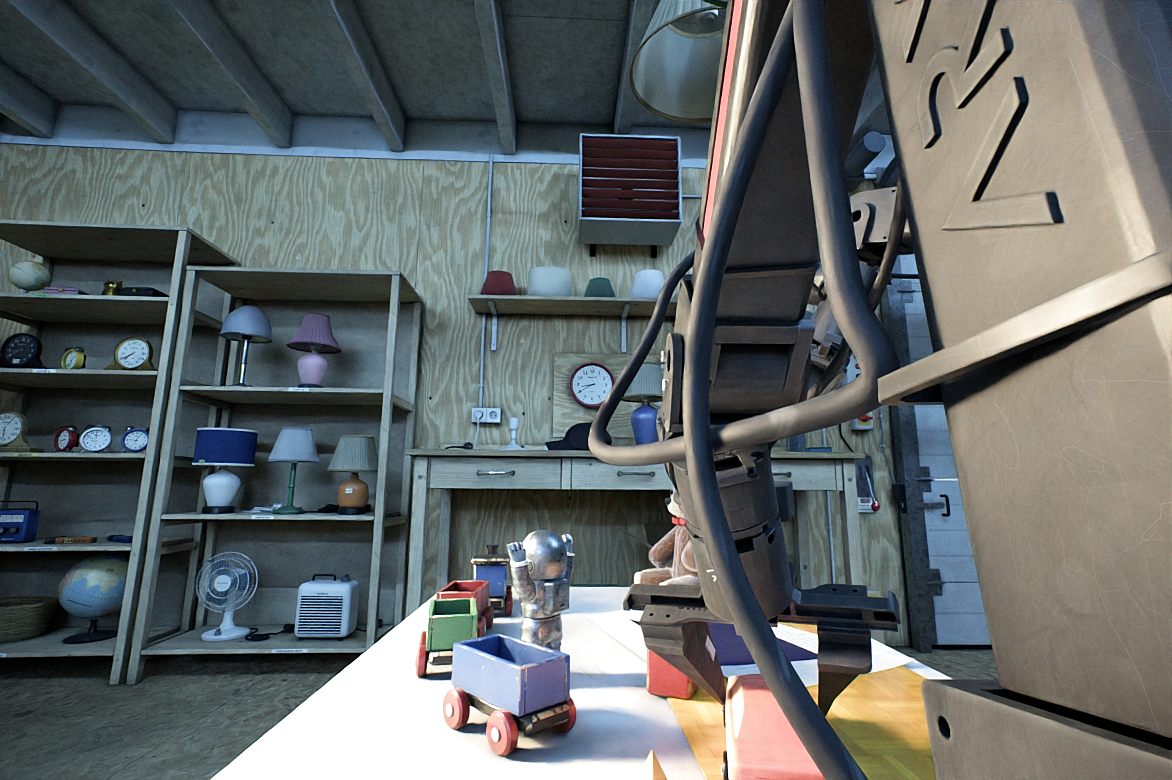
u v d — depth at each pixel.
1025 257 0.077
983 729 0.077
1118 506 0.063
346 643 2.255
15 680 2.190
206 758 1.564
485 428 2.786
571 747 0.402
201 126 3.001
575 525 2.721
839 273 0.103
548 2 2.328
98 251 2.709
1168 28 0.063
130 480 2.641
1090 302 0.065
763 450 0.324
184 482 2.650
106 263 2.825
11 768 1.518
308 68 2.703
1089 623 0.067
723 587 0.124
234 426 2.709
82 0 2.355
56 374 2.360
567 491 2.749
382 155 3.021
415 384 2.763
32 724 1.793
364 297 2.779
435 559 2.662
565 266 2.961
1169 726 0.058
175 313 2.405
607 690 0.515
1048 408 0.073
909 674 0.556
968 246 0.088
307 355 2.473
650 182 2.683
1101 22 0.068
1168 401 0.058
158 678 2.201
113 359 2.495
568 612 0.836
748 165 0.137
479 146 3.057
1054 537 0.072
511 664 0.402
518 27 2.455
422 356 2.837
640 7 2.111
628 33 2.351
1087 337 0.067
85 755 1.588
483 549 2.681
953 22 0.093
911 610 2.675
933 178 0.097
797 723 0.108
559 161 3.063
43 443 2.653
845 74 0.219
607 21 2.421
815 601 0.351
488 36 2.249
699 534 0.338
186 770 1.500
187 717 1.836
